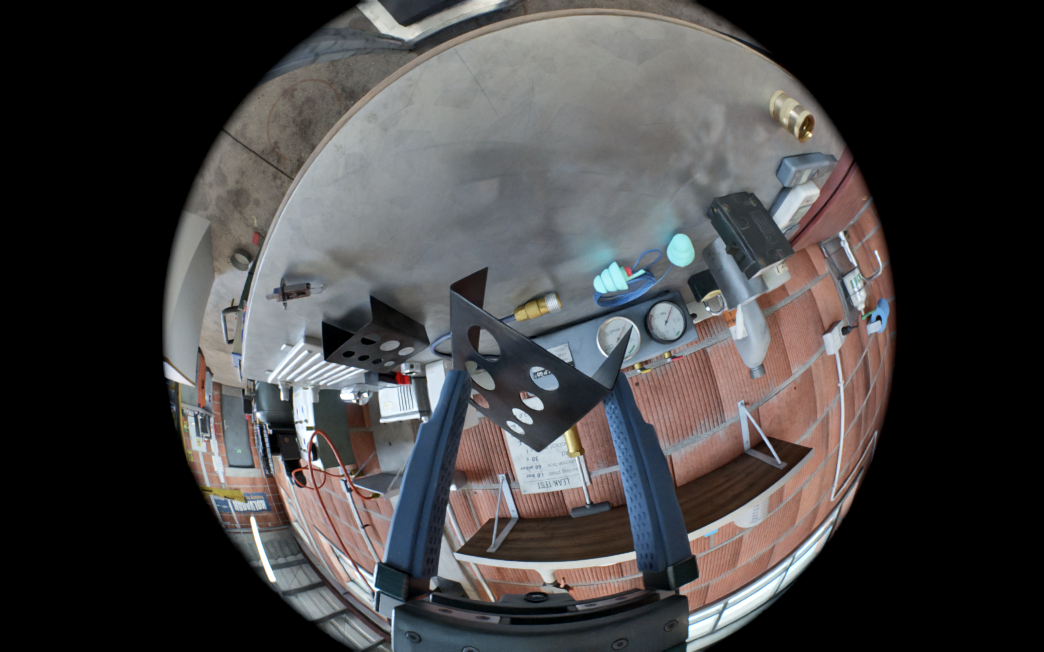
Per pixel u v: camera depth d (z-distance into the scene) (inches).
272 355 6.31
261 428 16.98
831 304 10.55
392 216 3.72
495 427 24.30
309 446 14.24
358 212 3.21
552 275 8.17
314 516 36.00
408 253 4.96
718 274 8.12
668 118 2.49
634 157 3.61
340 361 5.98
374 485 20.19
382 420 19.18
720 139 2.66
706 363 18.69
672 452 17.63
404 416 17.93
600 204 5.04
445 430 3.07
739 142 2.51
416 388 18.34
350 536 27.84
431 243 4.94
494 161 3.33
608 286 8.10
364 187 2.78
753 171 3.37
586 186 4.39
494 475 22.83
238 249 14.98
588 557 10.75
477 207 4.34
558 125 2.80
